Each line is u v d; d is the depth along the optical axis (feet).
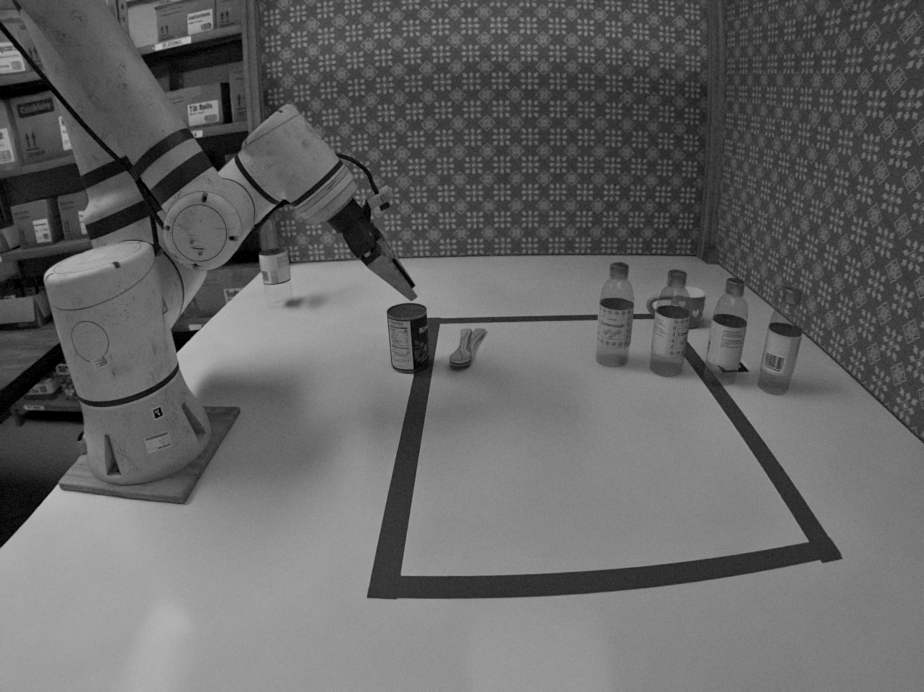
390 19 4.195
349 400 2.809
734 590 1.575
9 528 5.552
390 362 3.188
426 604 1.635
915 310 2.209
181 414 2.241
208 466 2.292
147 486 2.081
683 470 2.185
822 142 2.914
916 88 2.058
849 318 2.816
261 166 2.385
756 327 3.491
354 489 2.167
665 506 1.995
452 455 2.365
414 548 1.866
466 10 4.158
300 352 3.345
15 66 5.588
